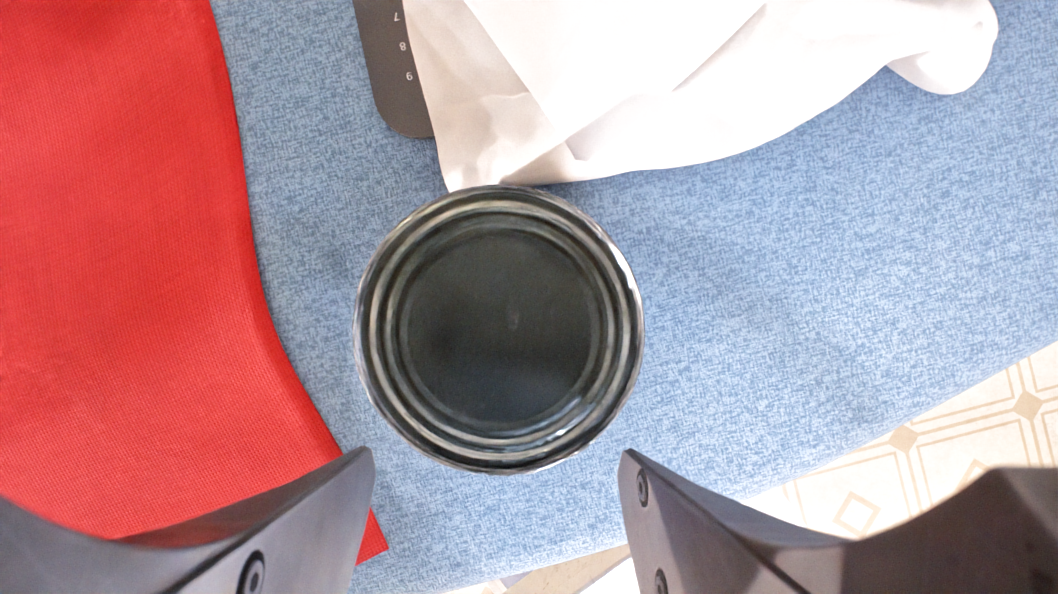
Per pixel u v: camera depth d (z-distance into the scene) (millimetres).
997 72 200
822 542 77
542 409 177
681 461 207
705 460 207
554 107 187
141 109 202
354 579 210
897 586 53
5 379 207
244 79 202
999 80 201
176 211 204
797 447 207
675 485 113
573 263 174
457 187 195
